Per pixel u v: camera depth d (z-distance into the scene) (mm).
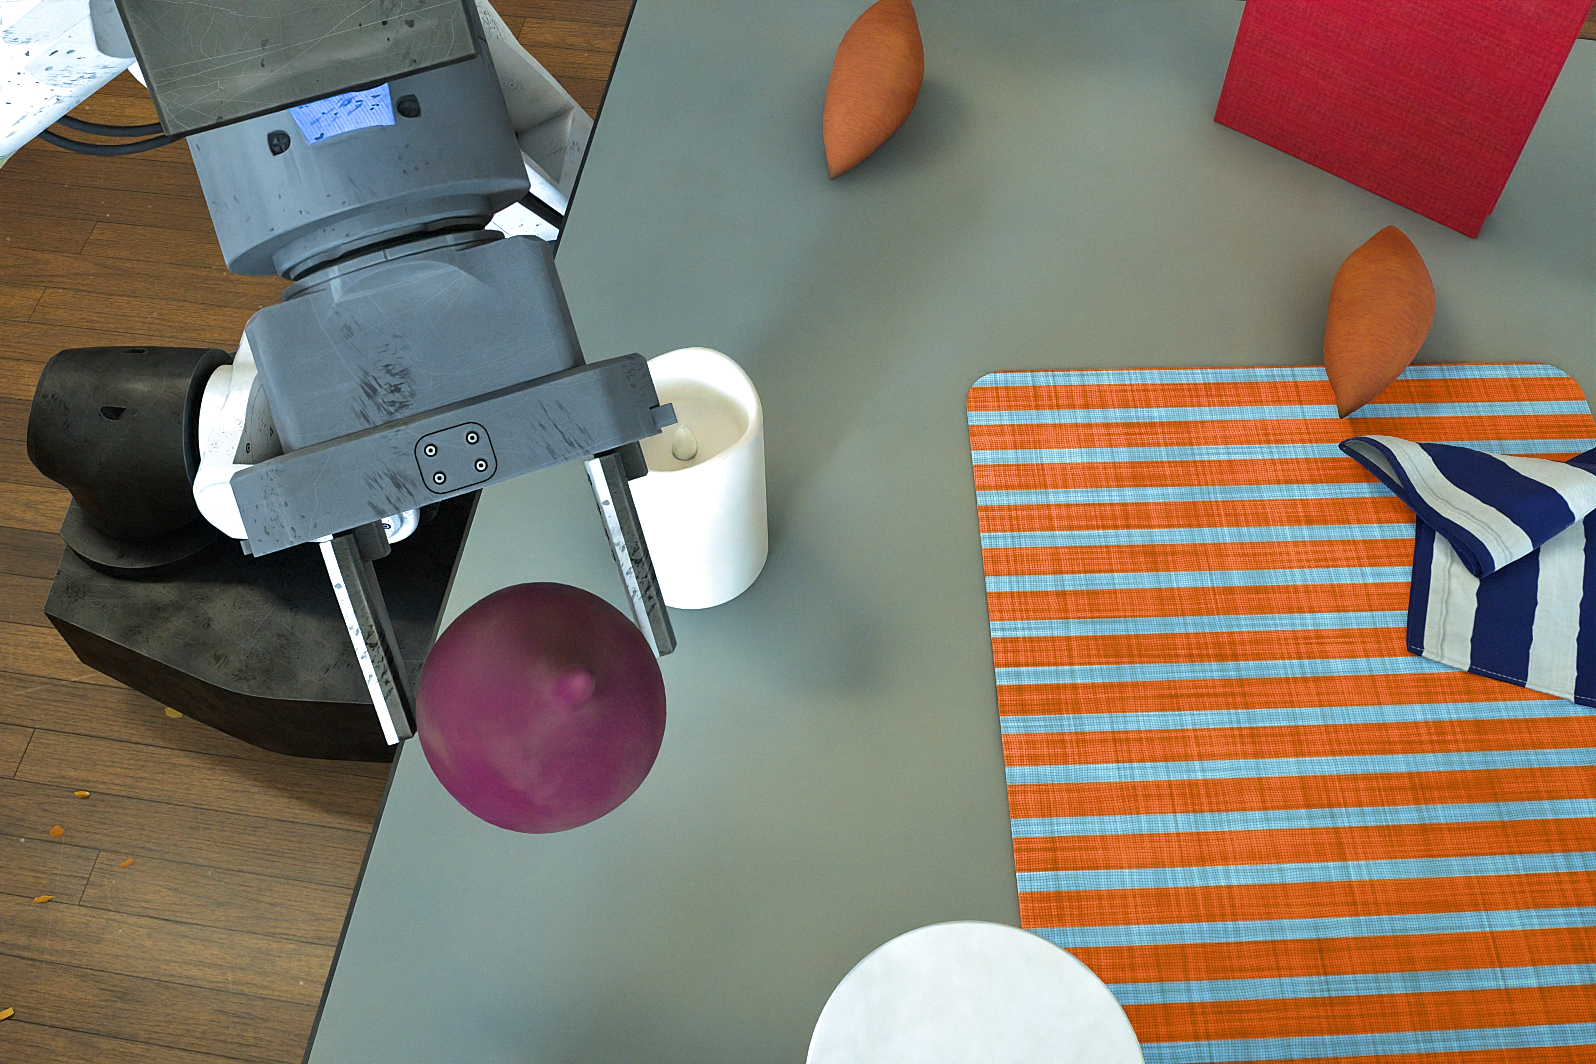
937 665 846
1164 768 810
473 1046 732
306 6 312
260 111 319
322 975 1496
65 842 1568
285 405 423
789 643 853
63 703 1654
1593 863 781
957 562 882
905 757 816
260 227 412
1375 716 827
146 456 1437
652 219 1026
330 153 405
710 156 1059
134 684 1589
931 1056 468
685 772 810
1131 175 1051
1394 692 835
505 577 875
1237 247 1015
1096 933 762
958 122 1078
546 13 2275
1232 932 762
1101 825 793
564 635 416
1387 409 940
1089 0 1152
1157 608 863
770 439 928
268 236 412
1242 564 879
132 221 2044
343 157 405
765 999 746
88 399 1433
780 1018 741
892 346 968
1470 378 954
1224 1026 737
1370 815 796
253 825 1580
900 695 835
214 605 1526
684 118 1079
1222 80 1104
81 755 1621
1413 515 898
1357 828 792
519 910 769
